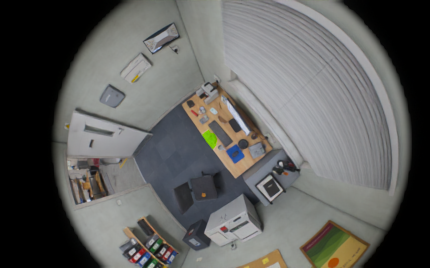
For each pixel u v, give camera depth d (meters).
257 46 0.424
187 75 1.726
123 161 2.161
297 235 0.751
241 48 0.530
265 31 0.301
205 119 1.493
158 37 0.641
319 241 0.469
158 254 0.754
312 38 0.176
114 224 0.575
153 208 1.673
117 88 0.790
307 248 0.496
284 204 1.458
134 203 1.294
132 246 0.533
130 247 0.465
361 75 0.112
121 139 1.374
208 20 0.469
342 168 0.419
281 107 0.692
